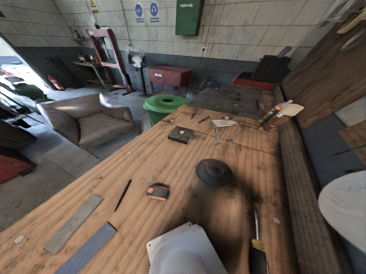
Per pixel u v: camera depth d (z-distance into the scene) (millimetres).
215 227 299
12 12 2078
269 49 1549
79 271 233
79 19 2441
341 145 332
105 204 331
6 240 266
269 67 1223
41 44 2528
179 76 1928
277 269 246
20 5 2106
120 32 2268
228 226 301
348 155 303
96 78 3663
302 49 1194
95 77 3774
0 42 5256
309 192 314
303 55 1060
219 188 380
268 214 326
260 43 1543
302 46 1260
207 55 1920
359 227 58
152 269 198
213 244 273
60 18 2560
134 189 367
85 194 350
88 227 289
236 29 1540
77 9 2291
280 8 1269
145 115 2255
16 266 236
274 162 474
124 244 267
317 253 234
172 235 251
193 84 2442
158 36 2023
